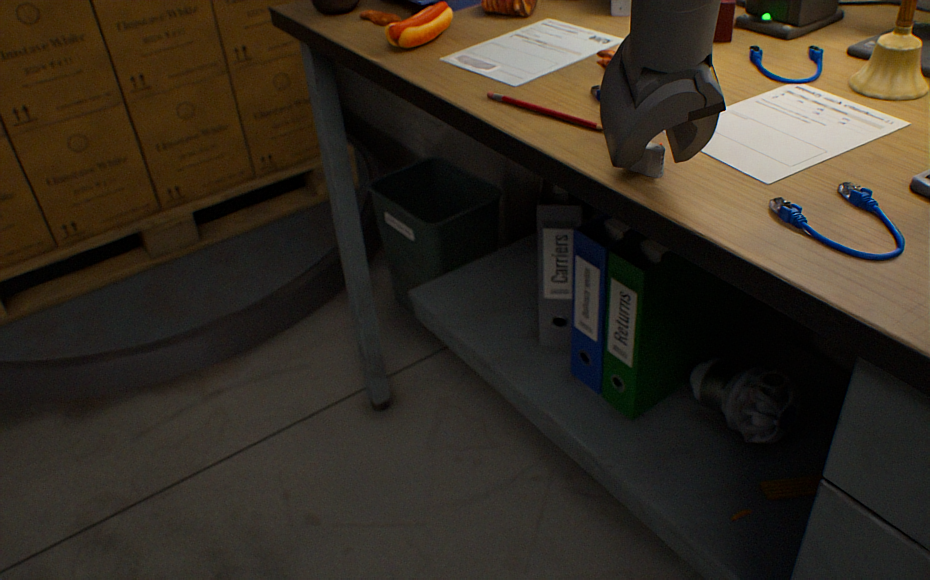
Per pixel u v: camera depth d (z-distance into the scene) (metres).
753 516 1.214
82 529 1.621
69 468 1.758
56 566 1.553
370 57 1.090
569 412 1.413
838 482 0.693
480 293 1.713
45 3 1.816
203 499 1.665
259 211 2.427
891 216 0.693
